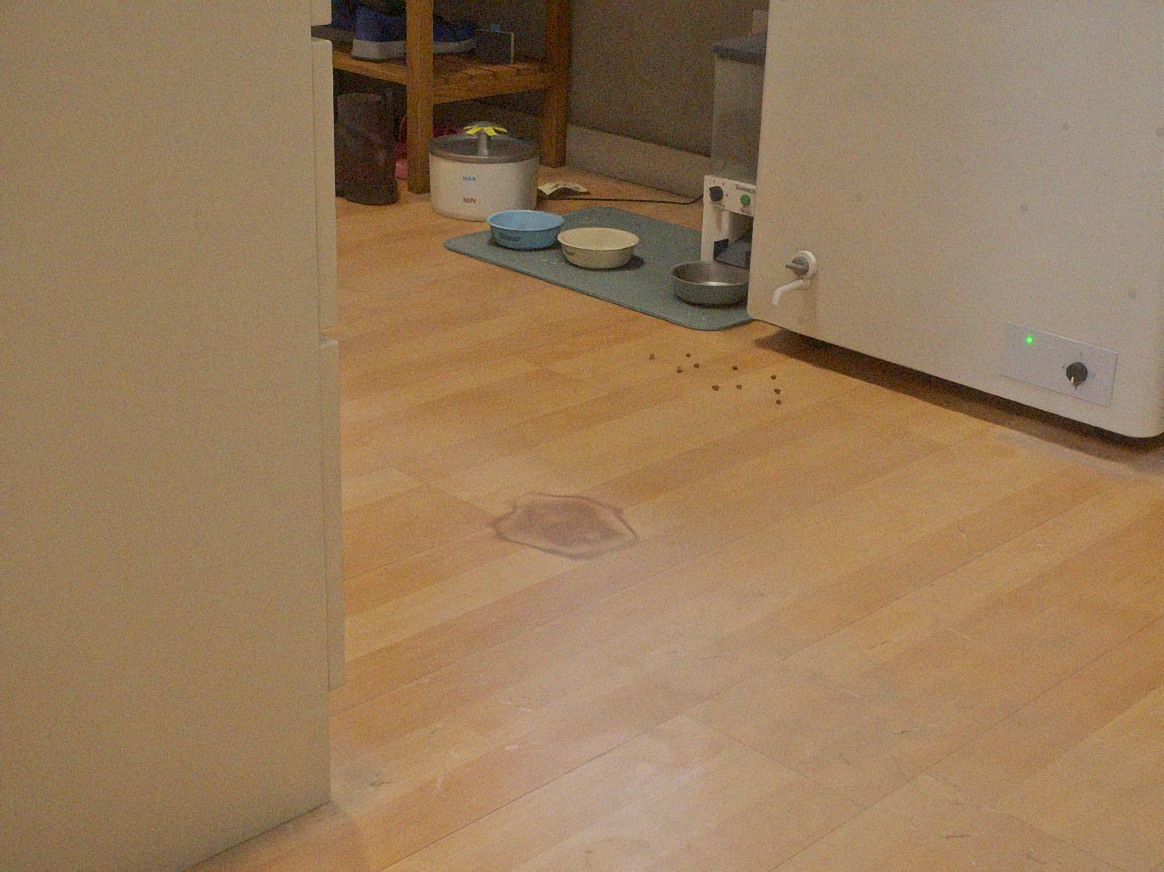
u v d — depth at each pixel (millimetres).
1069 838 1312
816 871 1263
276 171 1117
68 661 1113
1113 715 1485
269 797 1279
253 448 1170
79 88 999
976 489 1938
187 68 1047
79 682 1124
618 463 1975
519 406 2136
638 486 1915
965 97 2032
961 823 1326
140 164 1043
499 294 2569
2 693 1084
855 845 1295
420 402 2138
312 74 1119
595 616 1625
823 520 1846
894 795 1359
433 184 2983
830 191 2210
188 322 1102
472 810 1322
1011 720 1472
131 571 1128
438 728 1431
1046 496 1925
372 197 3032
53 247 1018
